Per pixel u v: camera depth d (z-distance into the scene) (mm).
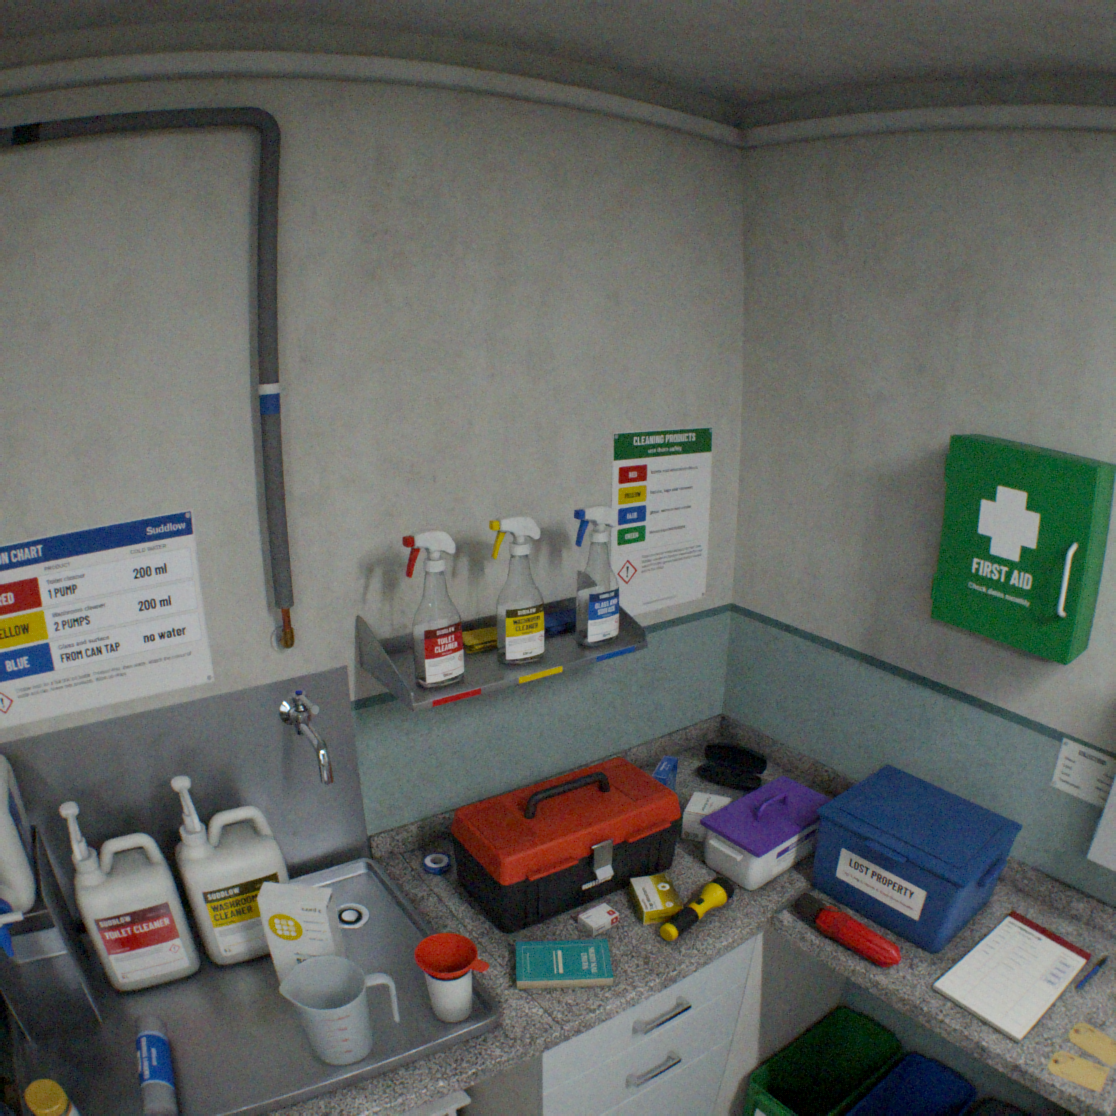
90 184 949
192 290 1105
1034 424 1233
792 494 1769
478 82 1213
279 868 1250
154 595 1206
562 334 1515
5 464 1005
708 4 1001
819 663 1790
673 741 1993
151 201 1017
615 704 1860
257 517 1279
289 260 1181
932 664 1527
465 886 1484
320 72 1059
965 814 1353
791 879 1502
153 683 1239
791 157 1529
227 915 1204
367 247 1249
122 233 1008
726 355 1772
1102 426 1114
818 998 1745
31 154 871
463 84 1201
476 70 1202
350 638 1437
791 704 1884
